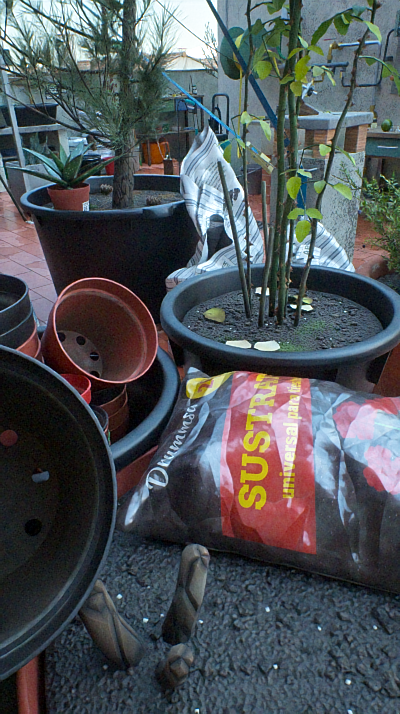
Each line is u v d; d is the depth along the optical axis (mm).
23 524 455
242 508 422
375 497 399
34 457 470
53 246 2146
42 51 1854
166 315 723
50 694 354
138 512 438
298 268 889
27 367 343
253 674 359
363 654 369
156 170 6224
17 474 462
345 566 406
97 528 344
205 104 7195
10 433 573
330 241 2158
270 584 421
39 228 2167
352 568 405
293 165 646
